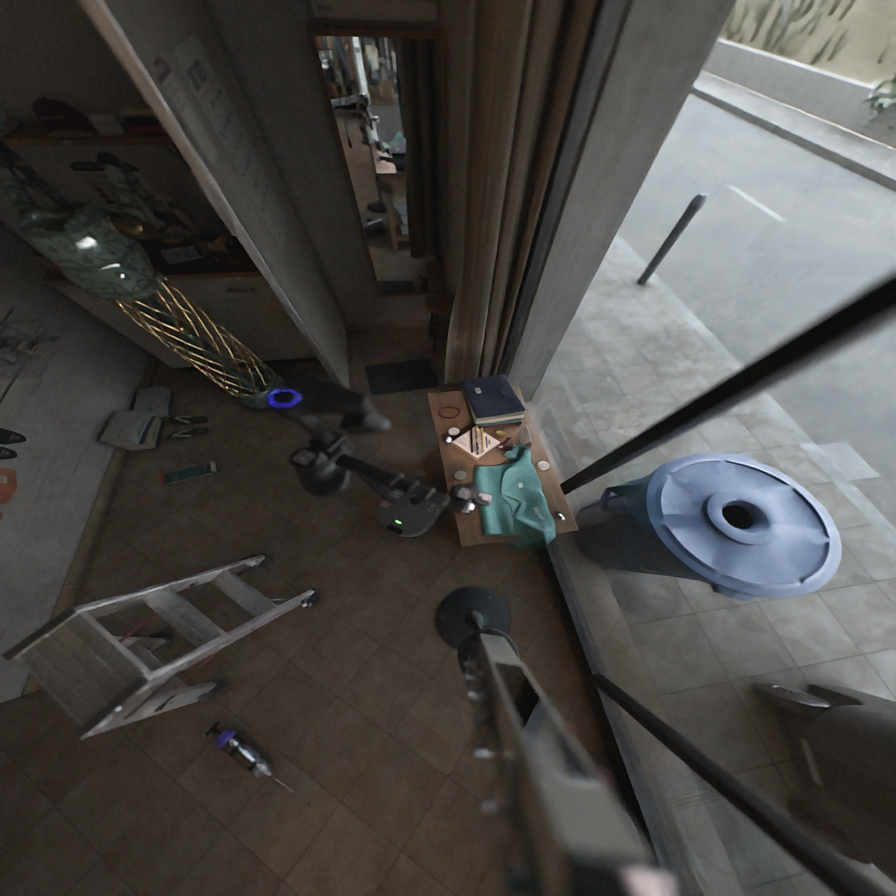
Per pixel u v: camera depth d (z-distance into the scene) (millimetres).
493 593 1673
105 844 1196
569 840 283
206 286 1725
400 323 2699
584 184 975
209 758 1326
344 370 2189
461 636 1560
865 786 1136
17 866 1162
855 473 2265
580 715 1437
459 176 1713
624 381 2517
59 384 1745
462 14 1200
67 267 1133
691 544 1032
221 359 1727
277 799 1271
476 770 1333
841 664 1572
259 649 1527
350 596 1658
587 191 996
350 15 1144
